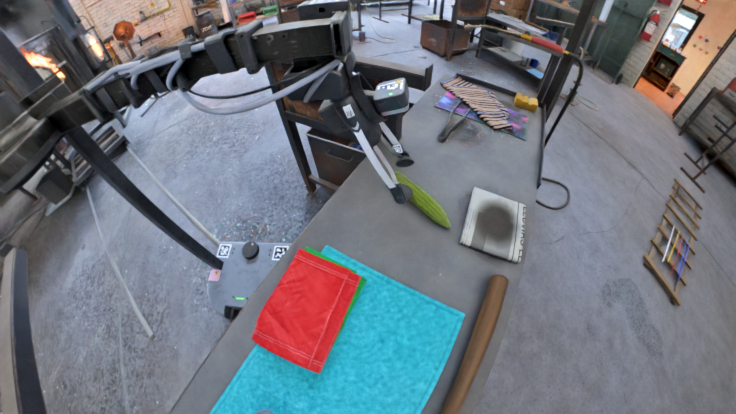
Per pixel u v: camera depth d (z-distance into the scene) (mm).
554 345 763
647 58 2101
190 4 3657
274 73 690
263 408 295
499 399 669
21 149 125
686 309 723
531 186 575
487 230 486
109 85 170
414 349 363
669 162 1489
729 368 462
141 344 715
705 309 690
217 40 164
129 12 2874
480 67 2230
